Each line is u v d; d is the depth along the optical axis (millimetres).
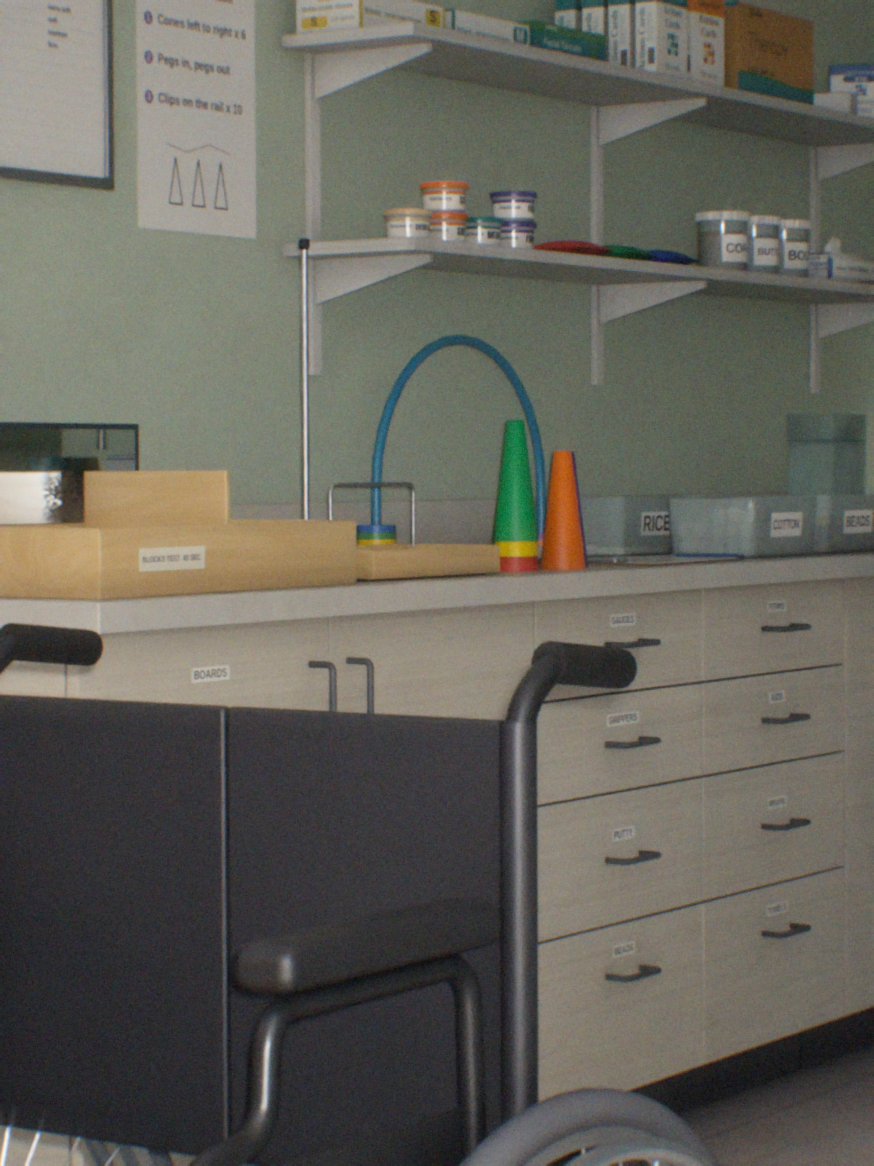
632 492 5574
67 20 4245
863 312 6092
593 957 4513
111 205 4339
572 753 4454
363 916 2230
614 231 5506
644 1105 2218
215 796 2304
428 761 2193
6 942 2430
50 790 2398
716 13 5331
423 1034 2203
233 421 4583
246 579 3822
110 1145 3596
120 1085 2367
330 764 2242
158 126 4421
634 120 5385
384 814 2216
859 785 5246
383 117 4896
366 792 2225
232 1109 2305
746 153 5918
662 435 5663
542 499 5070
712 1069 5000
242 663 3793
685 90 5193
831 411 6241
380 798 2218
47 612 3555
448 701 4179
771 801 4975
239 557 3809
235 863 2296
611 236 5497
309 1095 2263
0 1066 2438
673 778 4704
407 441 4968
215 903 2308
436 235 4683
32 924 2413
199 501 3825
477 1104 2113
